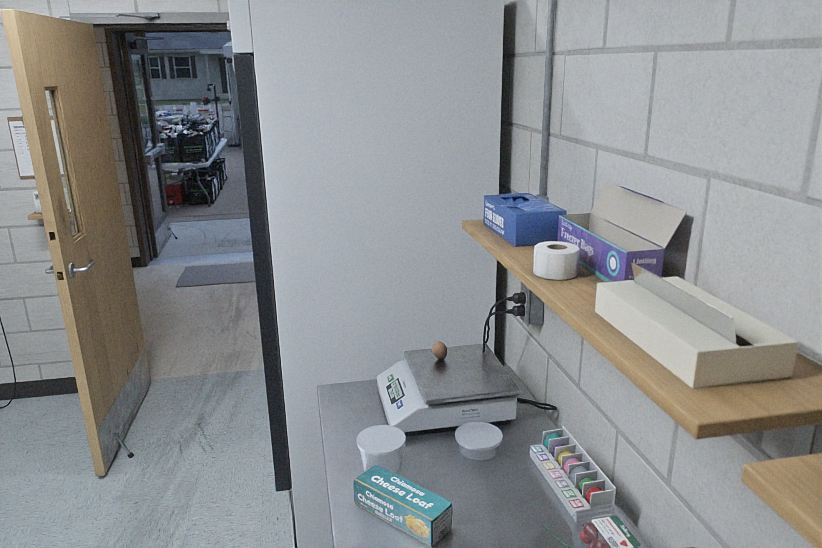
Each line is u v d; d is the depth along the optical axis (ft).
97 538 8.493
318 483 7.174
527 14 5.833
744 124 3.172
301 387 6.770
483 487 4.718
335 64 5.829
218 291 17.760
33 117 8.034
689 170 3.643
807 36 2.752
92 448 9.552
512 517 4.402
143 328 15.329
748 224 3.190
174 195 28.948
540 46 5.592
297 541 7.366
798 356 2.881
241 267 19.755
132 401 11.274
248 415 11.417
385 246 6.454
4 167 10.910
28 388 12.150
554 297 3.656
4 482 9.686
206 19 10.728
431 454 5.128
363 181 6.208
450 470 4.922
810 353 2.870
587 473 4.522
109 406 10.094
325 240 6.322
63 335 11.979
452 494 4.648
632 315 3.052
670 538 4.118
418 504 4.228
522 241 4.666
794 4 2.808
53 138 8.575
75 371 9.142
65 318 8.884
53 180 8.488
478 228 5.205
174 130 28.932
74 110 9.399
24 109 7.991
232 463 10.044
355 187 6.212
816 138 2.750
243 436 10.771
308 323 6.560
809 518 1.871
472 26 5.944
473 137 6.271
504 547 4.131
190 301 17.041
